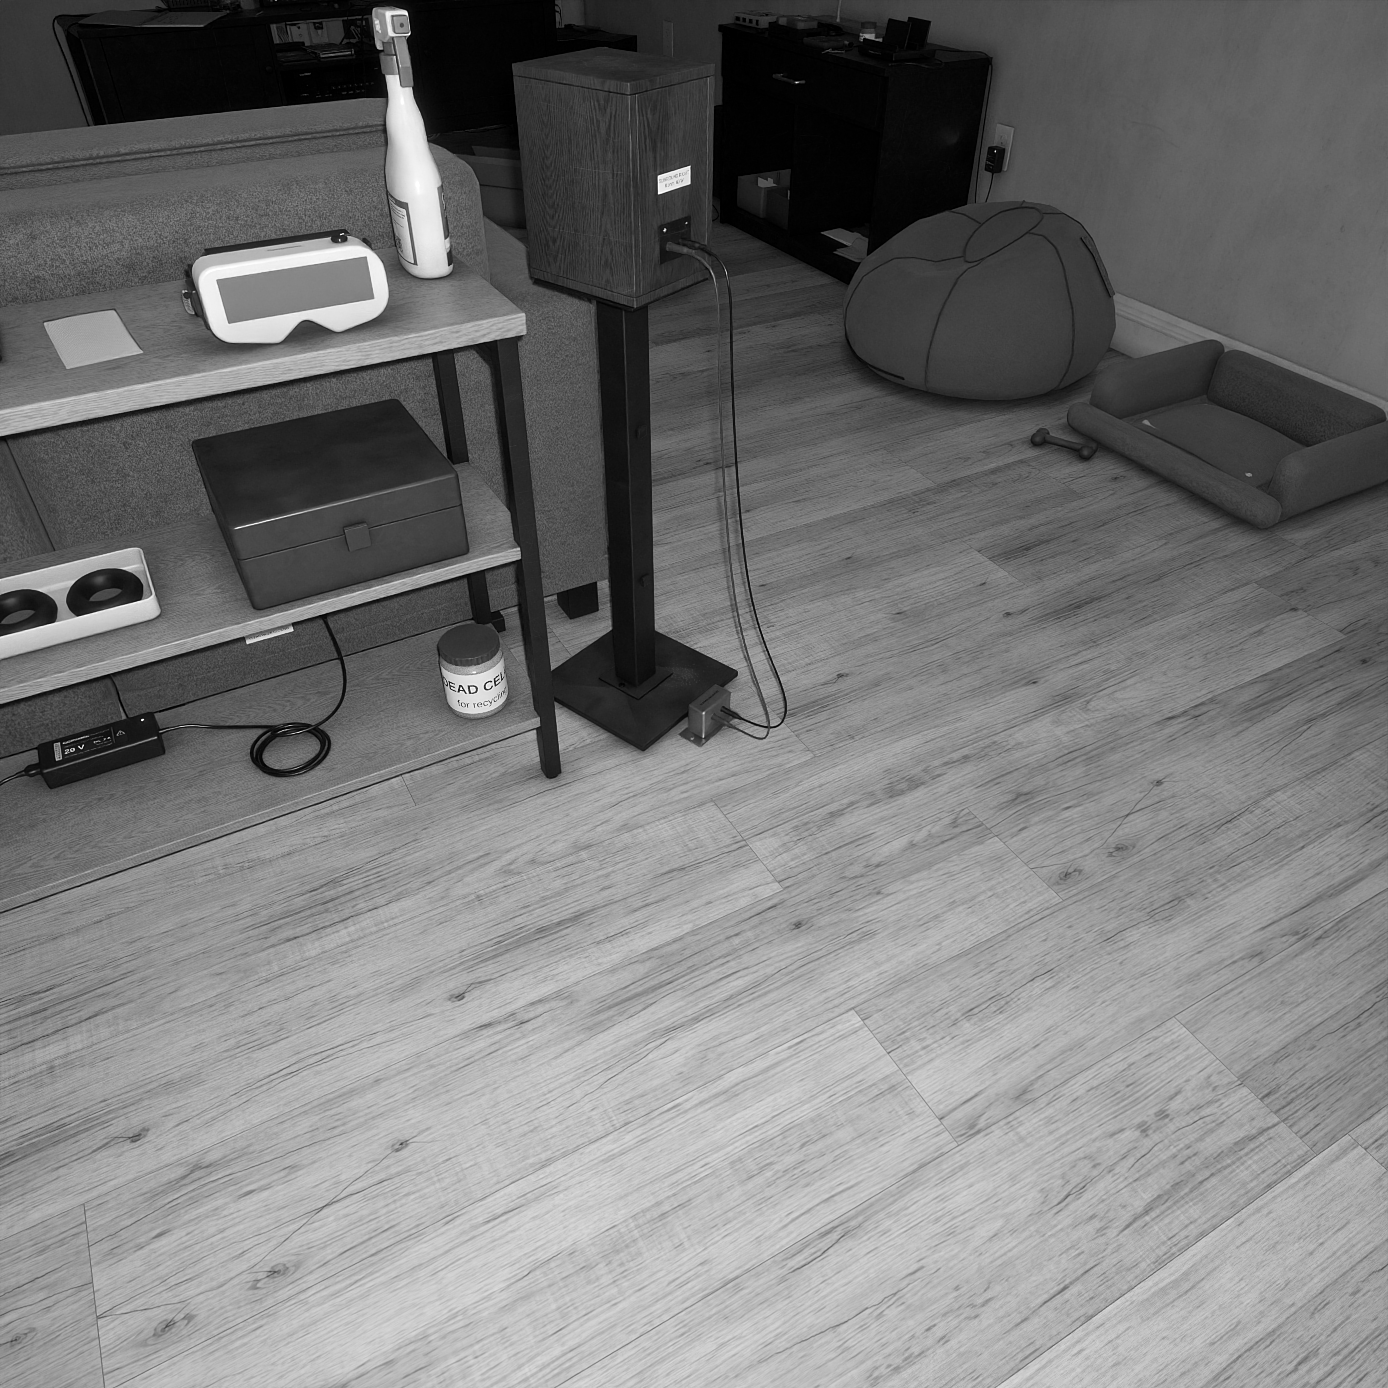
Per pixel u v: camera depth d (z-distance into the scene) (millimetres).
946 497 2307
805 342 2986
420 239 1221
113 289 1255
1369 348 2364
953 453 2467
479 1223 1115
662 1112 1211
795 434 2541
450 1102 1220
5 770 1456
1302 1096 1228
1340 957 1377
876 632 1925
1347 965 1368
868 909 1437
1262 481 2283
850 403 2676
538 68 1190
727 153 3711
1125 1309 1052
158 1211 1124
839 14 3390
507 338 1187
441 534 1308
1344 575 2072
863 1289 1066
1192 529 2205
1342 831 1549
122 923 1416
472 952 1381
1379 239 2276
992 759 1666
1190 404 2623
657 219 1244
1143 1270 1080
